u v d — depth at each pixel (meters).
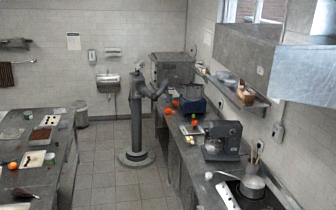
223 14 3.504
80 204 3.287
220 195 2.174
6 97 4.791
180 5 4.768
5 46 4.231
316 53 1.248
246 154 2.725
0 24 4.336
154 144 4.579
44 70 4.740
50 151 2.690
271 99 2.363
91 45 4.731
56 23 4.488
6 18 4.320
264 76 1.294
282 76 1.260
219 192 2.192
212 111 3.626
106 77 4.944
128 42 4.834
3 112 3.438
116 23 4.671
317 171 1.864
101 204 3.299
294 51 1.222
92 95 5.081
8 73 4.557
